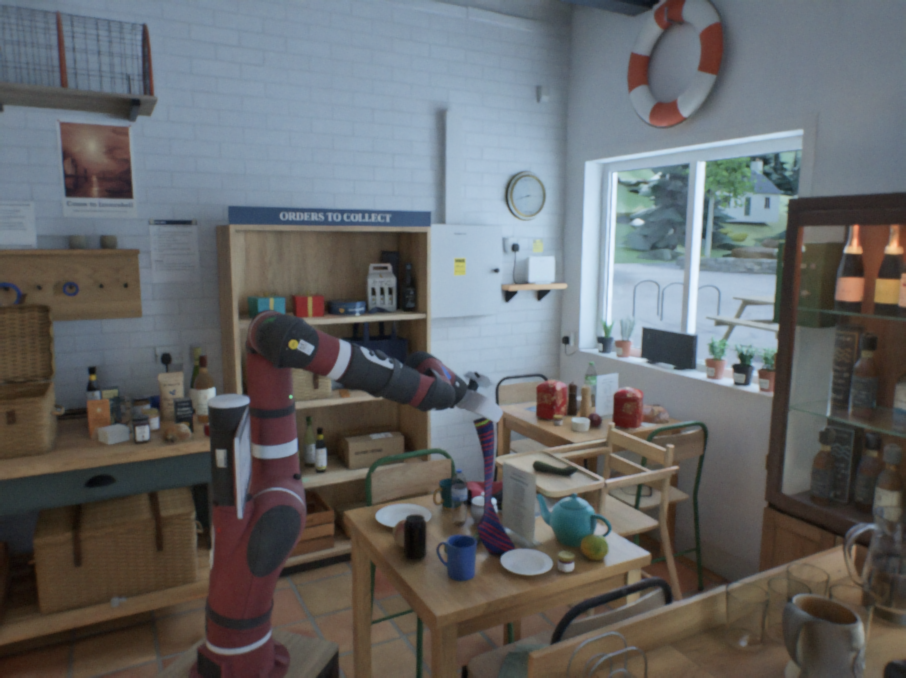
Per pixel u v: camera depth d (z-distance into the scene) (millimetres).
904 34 2386
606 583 1900
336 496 3695
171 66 3046
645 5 3403
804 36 2718
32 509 2365
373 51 3476
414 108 3625
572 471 2427
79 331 3015
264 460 1538
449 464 2601
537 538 2027
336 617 2900
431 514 2198
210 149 3170
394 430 3591
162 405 2847
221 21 3118
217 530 1361
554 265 4206
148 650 2663
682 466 3454
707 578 3253
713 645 1237
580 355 4140
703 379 3269
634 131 3603
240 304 3313
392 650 2671
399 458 2493
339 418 3642
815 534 2396
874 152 2504
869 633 1277
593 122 3892
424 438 3525
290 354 1365
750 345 3164
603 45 3775
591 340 4172
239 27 3158
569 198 4135
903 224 2066
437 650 1661
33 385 2633
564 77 4052
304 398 3216
